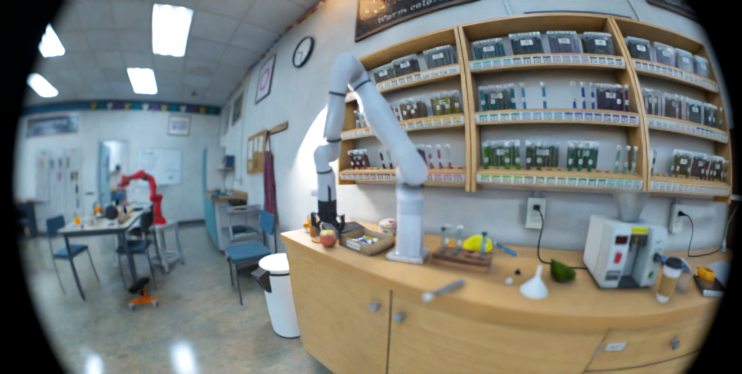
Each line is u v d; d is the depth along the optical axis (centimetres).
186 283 148.3
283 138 188.4
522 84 57.1
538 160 58.3
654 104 21.6
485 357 37.3
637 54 21.7
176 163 341.3
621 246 24.9
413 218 65.8
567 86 54.1
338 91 61.5
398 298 54.3
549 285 38.5
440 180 81.6
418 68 86.1
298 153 170.5
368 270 59.4
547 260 53.3
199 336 87.9
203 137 395.3
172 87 249.4
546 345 27.9
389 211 114.4
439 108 81.4
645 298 14.1
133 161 245.2
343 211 137.2
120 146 302.4
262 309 144.7
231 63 242.7
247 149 259.5
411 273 56.9
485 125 79.4
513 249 68.7
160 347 57.7
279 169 194.5
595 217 39.6
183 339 77.2
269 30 188.4
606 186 40.7
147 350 47.5
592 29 36.6
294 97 176.0
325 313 77.5
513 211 74.8
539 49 52.2
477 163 73.9
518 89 68.4
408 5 96.5
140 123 249.3
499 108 70.0
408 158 63.2
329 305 75.0
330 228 97.7
